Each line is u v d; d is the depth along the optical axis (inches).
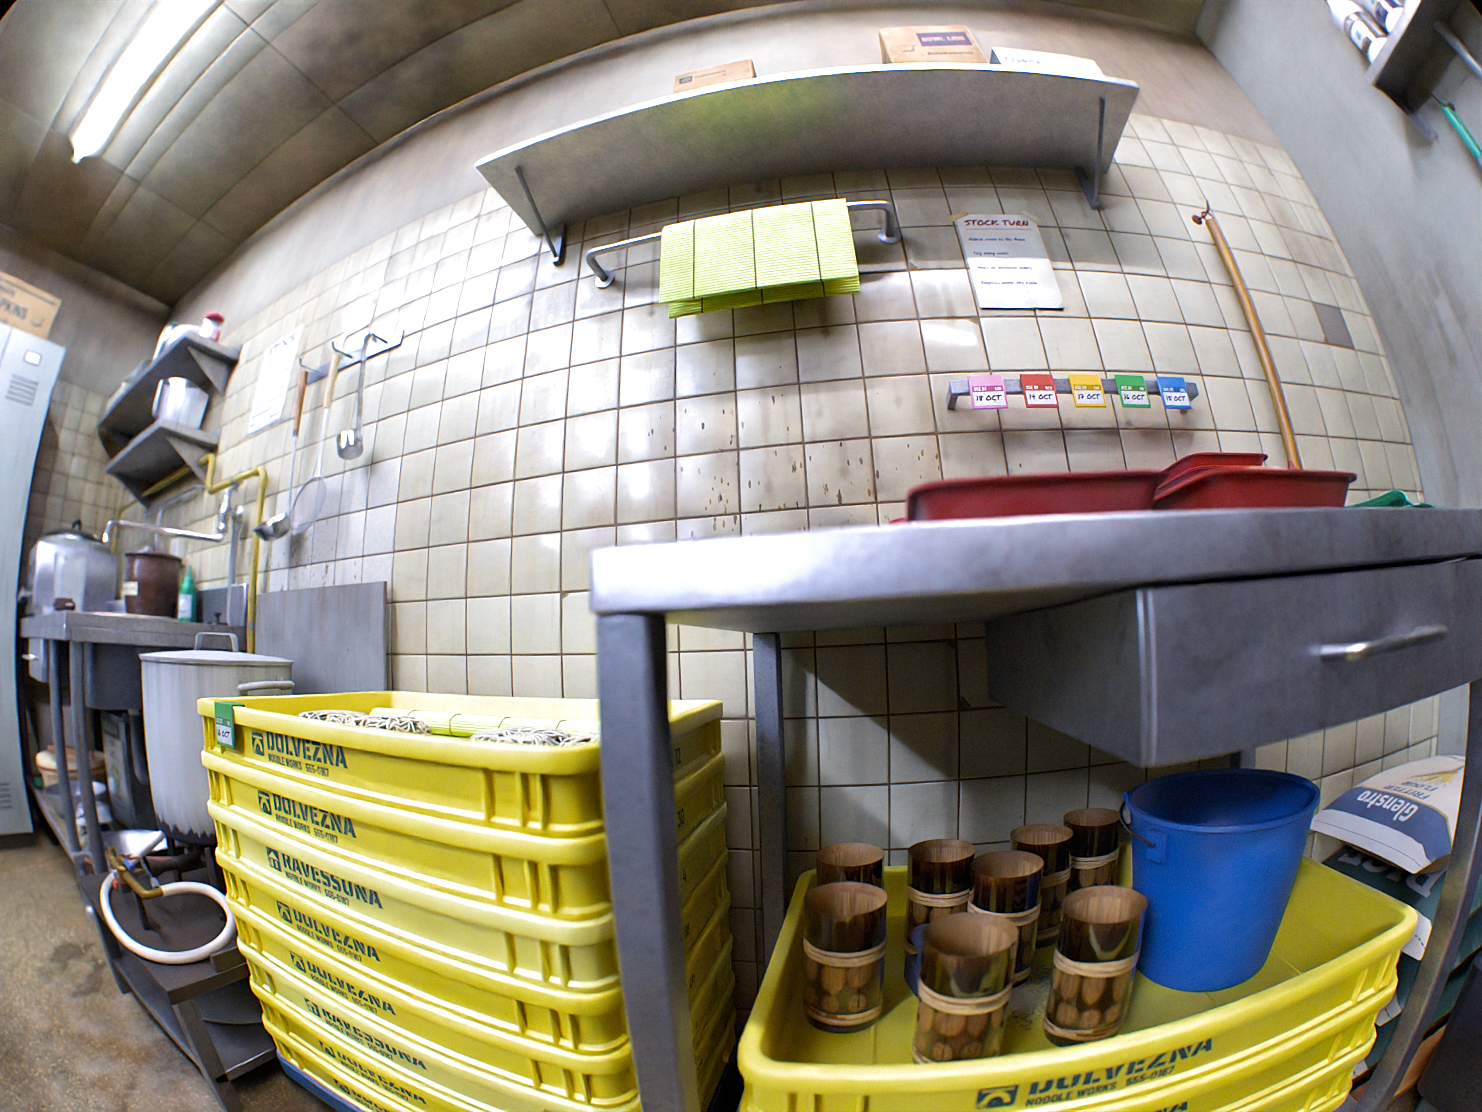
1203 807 18.76
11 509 28.92
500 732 23.74
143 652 30.58
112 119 20.35
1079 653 14.13
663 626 13.21
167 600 41.81
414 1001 15.21
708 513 33.76
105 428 51.58
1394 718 21.39
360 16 29.31
